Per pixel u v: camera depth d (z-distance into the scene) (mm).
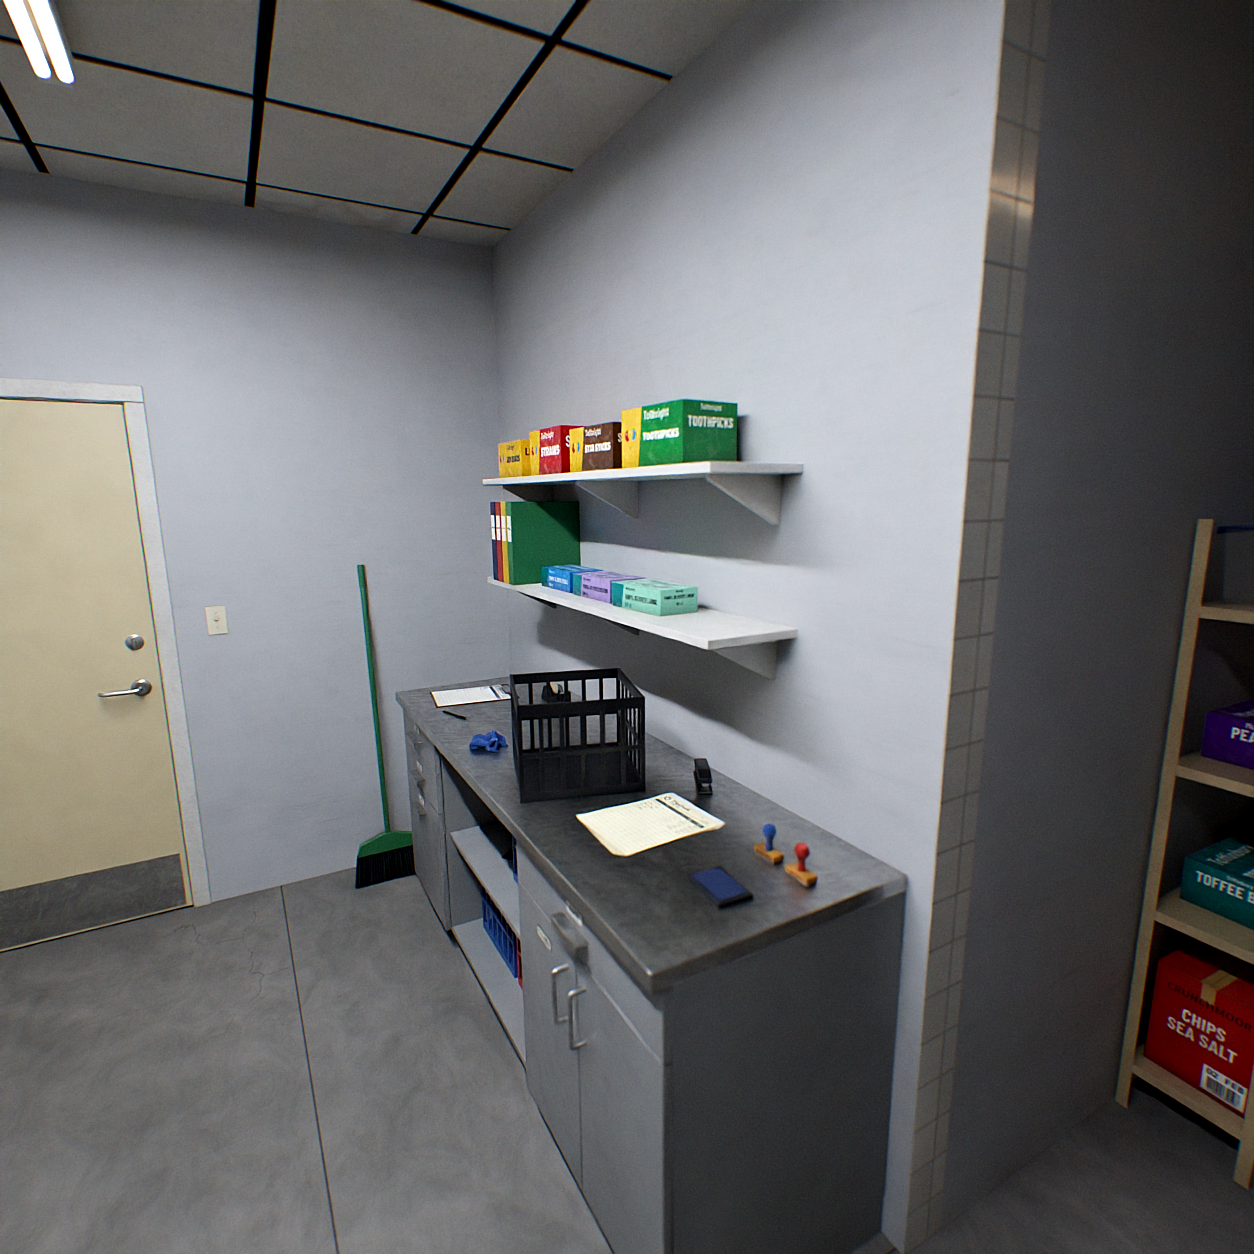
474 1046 2196
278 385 2811
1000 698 1415
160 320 2594
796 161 1524
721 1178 1329
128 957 2642
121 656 2704
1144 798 1792
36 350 2440
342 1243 1619
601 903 1366
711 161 1769
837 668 1572
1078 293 1327
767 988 1306
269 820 3059
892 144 1315
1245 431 1738
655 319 2059
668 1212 1277
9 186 2341
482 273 3123
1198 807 1960
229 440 2760
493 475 3294
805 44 1470
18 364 2423
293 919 2870
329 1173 1788
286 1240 1627
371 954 2645
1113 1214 1666
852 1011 1442
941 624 1329
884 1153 1584
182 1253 1601
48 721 2626
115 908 2829
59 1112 1974
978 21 1152
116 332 2537
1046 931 1658
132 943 2725
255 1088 2048
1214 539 1750
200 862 2940
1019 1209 1680
